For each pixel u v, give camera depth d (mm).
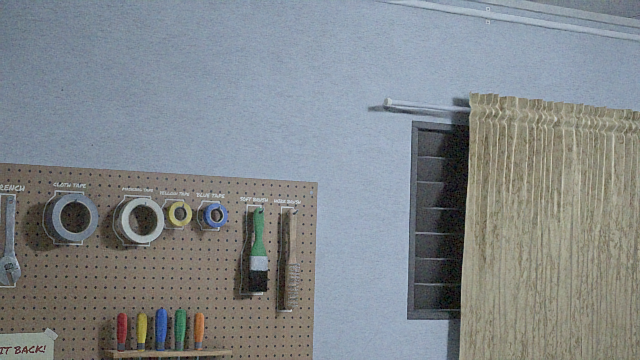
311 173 3294
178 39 3108
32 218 2875
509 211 3584
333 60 3344
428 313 3469
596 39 3847
